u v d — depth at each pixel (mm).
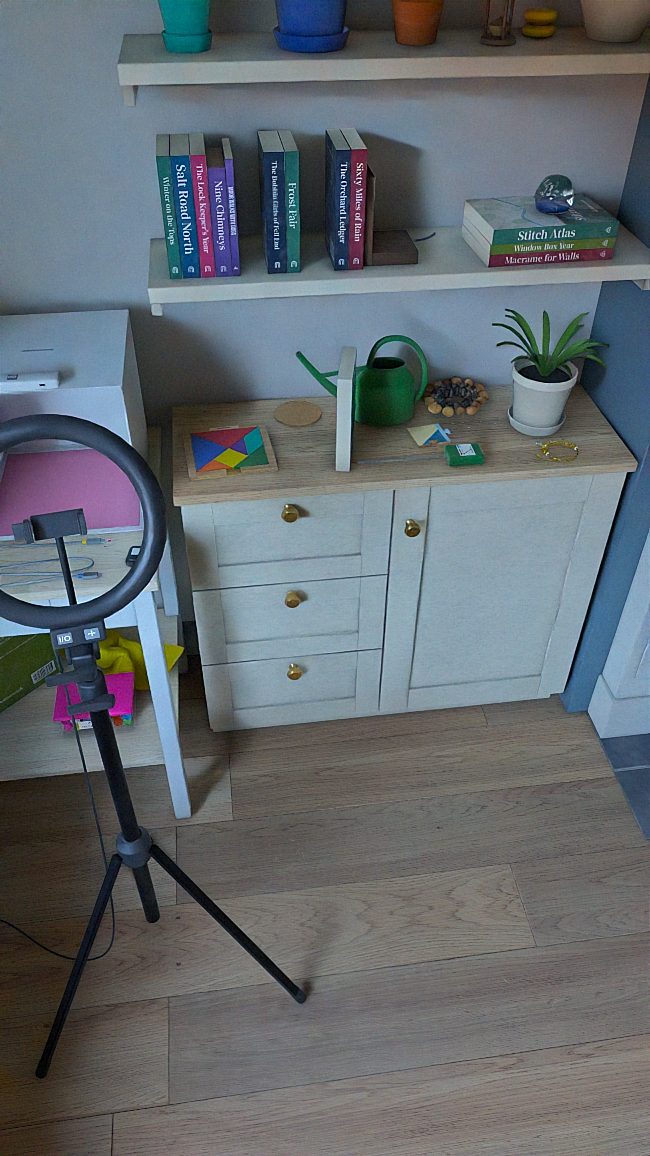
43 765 1810
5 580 1470
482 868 1878
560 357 1707
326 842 1925
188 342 1767
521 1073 1570
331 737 2146
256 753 2108
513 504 1724
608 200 1690
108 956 1727
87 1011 1647
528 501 1725
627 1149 1480
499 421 1797
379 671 2005
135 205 1576
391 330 1811
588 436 1755
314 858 1895
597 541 1824
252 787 2033
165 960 1722
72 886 1841
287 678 1990
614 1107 1529
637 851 1912
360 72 1270
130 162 1527
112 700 1138
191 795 2015
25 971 1704
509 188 1648
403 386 1730
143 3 1375
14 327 1540
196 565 1717
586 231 1508
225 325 1753
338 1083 1555
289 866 1880
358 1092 1545
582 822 1967
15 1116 1512
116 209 1576
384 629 1925
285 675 1970
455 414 1818
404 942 1753
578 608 1955
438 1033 1621
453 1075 1567
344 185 1410
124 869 1871
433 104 1532
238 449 1692
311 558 1750
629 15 1324
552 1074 1569
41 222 1573
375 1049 1599
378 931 1770
